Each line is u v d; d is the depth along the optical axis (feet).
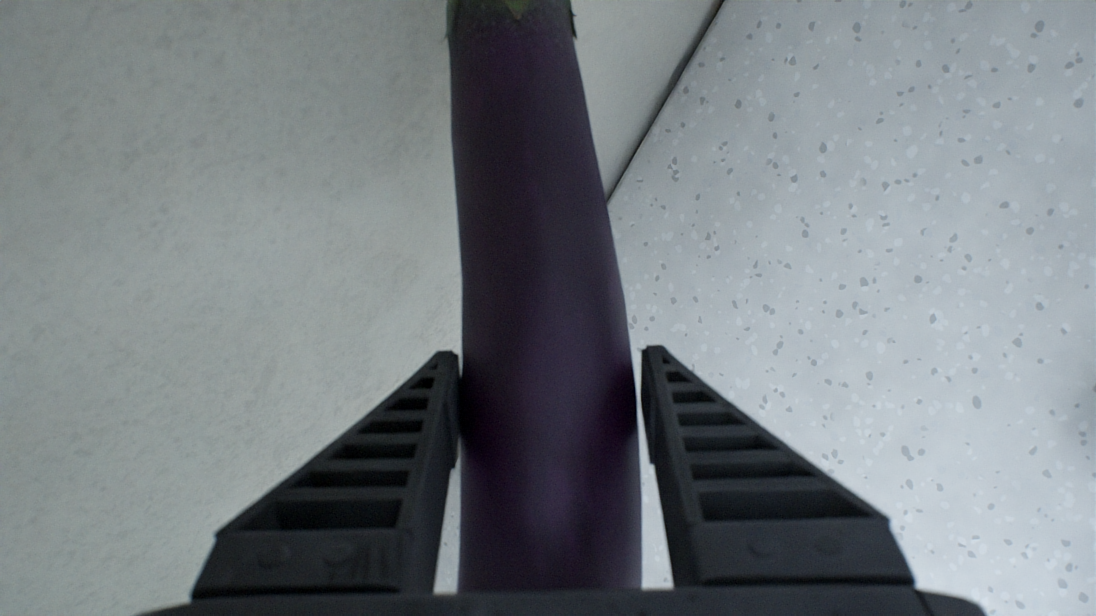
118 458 0.868
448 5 0.687
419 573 0.462
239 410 0.961
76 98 0.605
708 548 0.426
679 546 0.472
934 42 0.972
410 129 0.875
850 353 1.046
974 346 0.966
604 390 0.597
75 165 0.637
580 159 0.641
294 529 0.484
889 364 1.020
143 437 0.876
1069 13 0.894
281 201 0.810
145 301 0.766
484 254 0.619
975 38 0.948
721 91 1.123
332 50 0.741
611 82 1.085
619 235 1.223
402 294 1.048
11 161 0.599
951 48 0.962
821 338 1.065
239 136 0.728
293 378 0.996
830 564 0.412
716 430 0.524
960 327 0.973
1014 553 0.952
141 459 0.894
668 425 0.530
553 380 0.585
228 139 0.722
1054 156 0.910
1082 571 0.915
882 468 1.031
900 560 0.413
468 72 0.655
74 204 0.656
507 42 0.647
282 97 0.735
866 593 0.370
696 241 1.155
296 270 0.885
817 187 1.058
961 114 0.960
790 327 1.087
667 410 0.546
